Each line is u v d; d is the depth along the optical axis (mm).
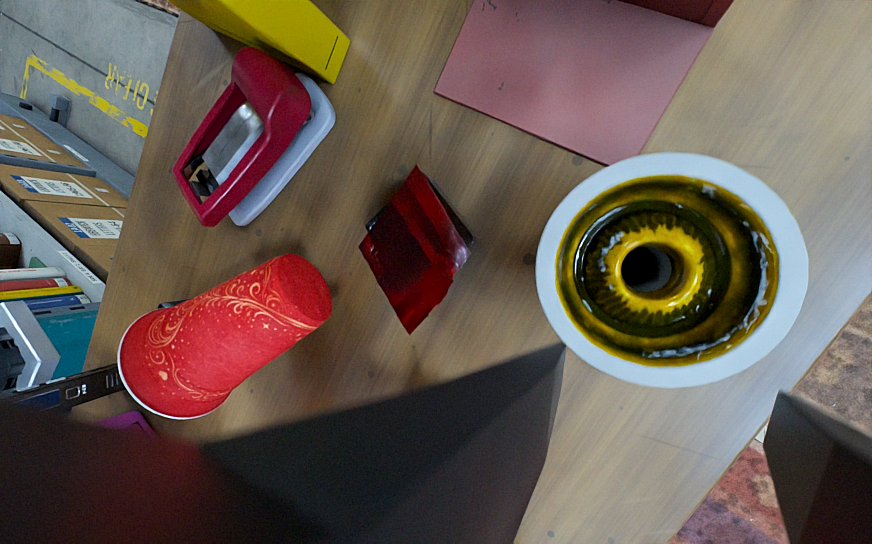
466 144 201
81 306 702
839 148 146
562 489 193
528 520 201
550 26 180
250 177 218
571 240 133
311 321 203
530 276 193
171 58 281
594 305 136
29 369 351
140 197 304
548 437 58
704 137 162
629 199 128
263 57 195
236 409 278
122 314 322
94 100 1537
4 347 358
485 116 197
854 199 145
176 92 282
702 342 119
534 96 185
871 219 144
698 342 120
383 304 226
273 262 204
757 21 153
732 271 119
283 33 182
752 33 154
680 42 162
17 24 1716
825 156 148
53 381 280
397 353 224
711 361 112
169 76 283
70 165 1264
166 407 205
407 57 211
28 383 354
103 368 310
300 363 252
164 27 1359
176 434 305
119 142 1493
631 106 170
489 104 193
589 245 135
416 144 212
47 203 999
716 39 158
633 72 169
